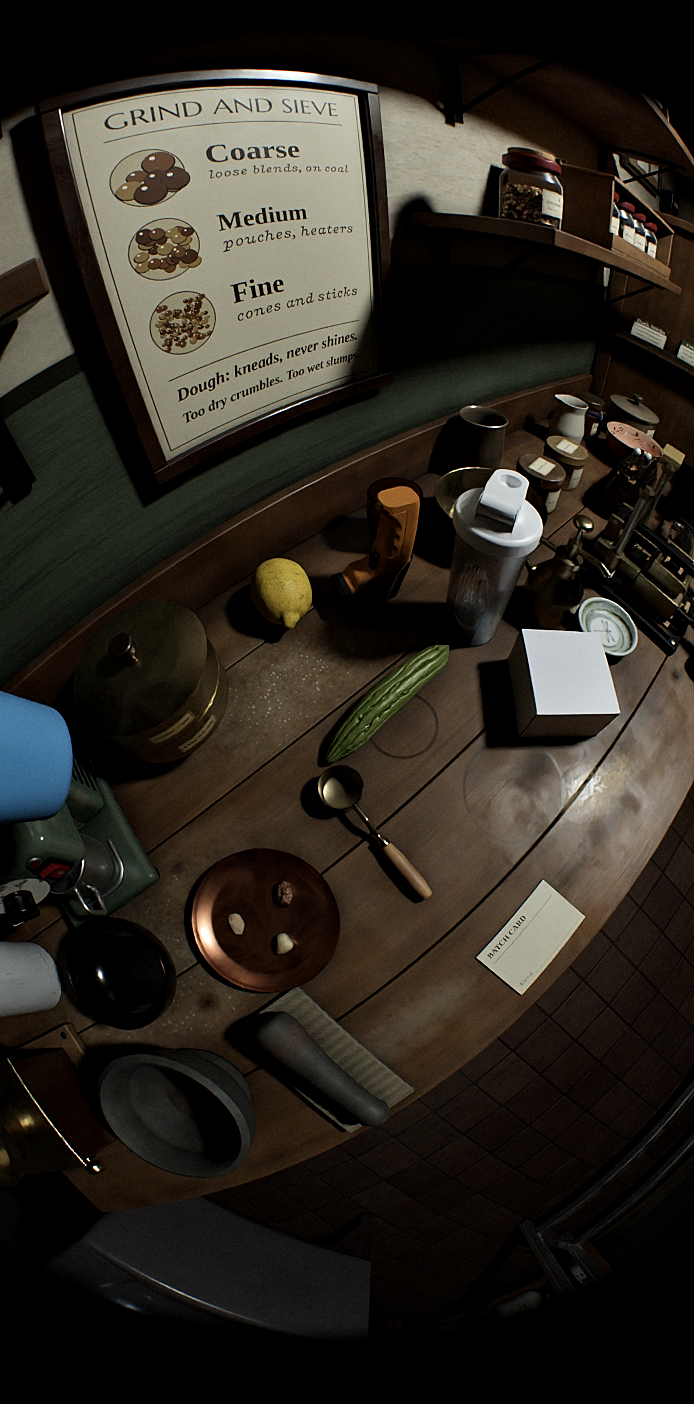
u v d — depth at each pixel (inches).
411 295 16.01
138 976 13.27
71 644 17.86
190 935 14.53
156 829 16.85
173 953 14.13
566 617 18.97
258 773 17.85
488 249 15.01
